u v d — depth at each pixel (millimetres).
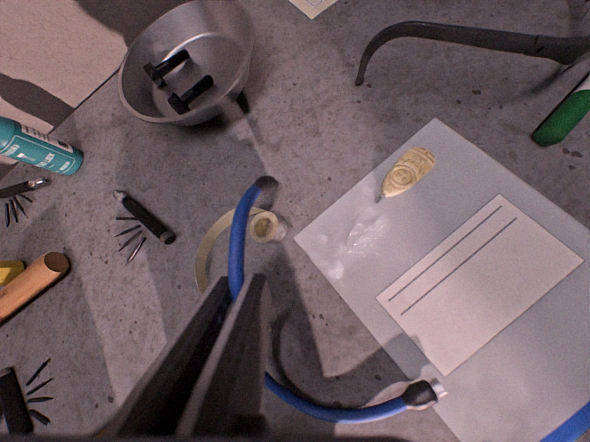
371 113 174
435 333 132
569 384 113
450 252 140
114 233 205
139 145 224
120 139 232
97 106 254
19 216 242
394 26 126
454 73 166
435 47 175
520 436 112
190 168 202
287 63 205
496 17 169
